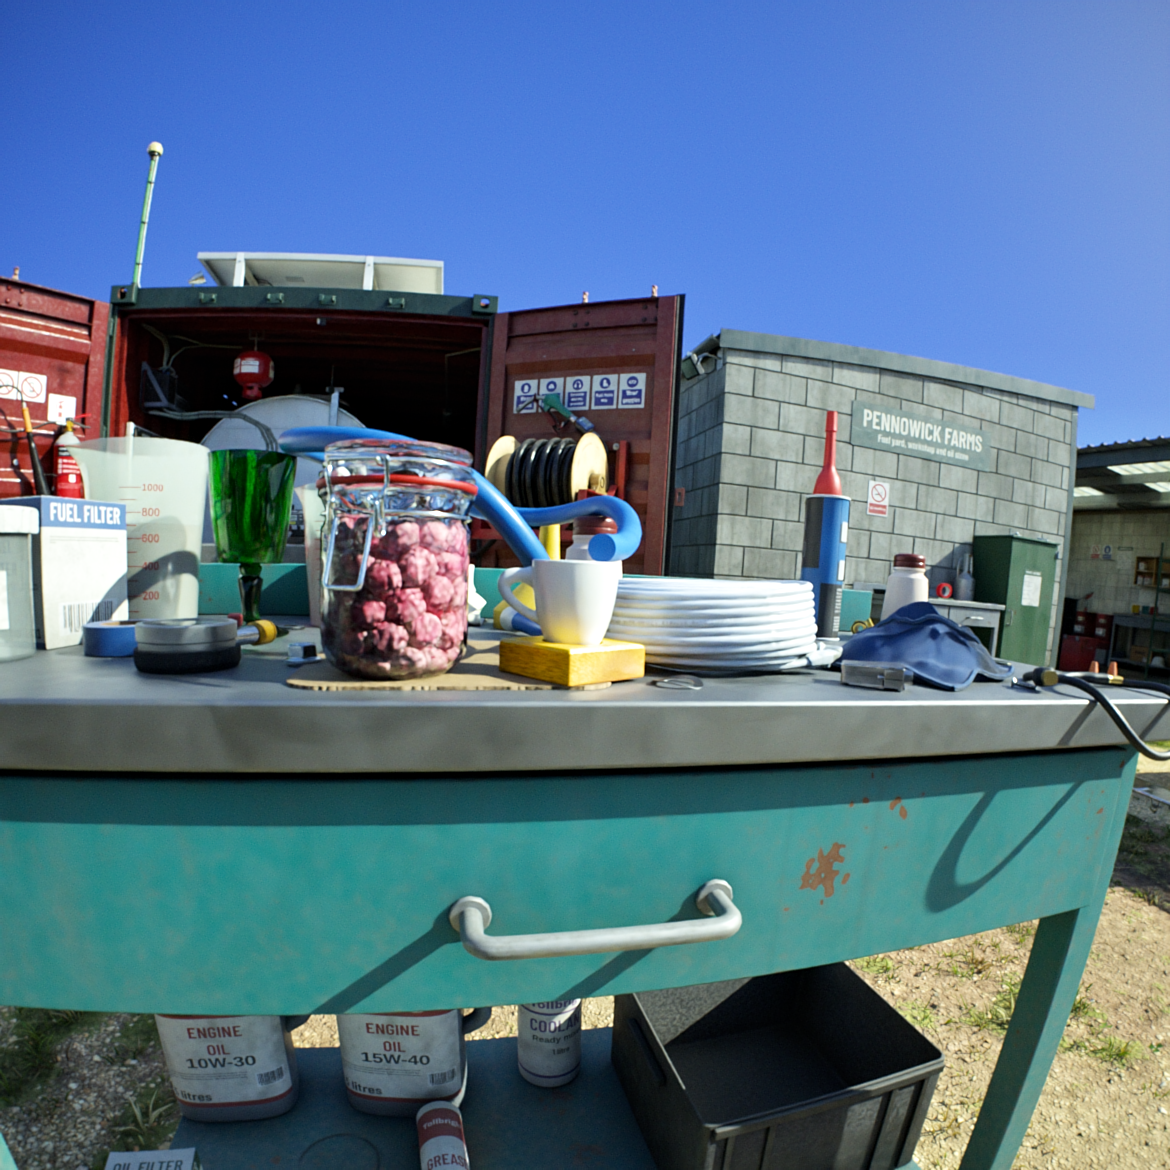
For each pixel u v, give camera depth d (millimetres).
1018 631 5067
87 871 277
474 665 396
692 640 399
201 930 299
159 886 289
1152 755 401
